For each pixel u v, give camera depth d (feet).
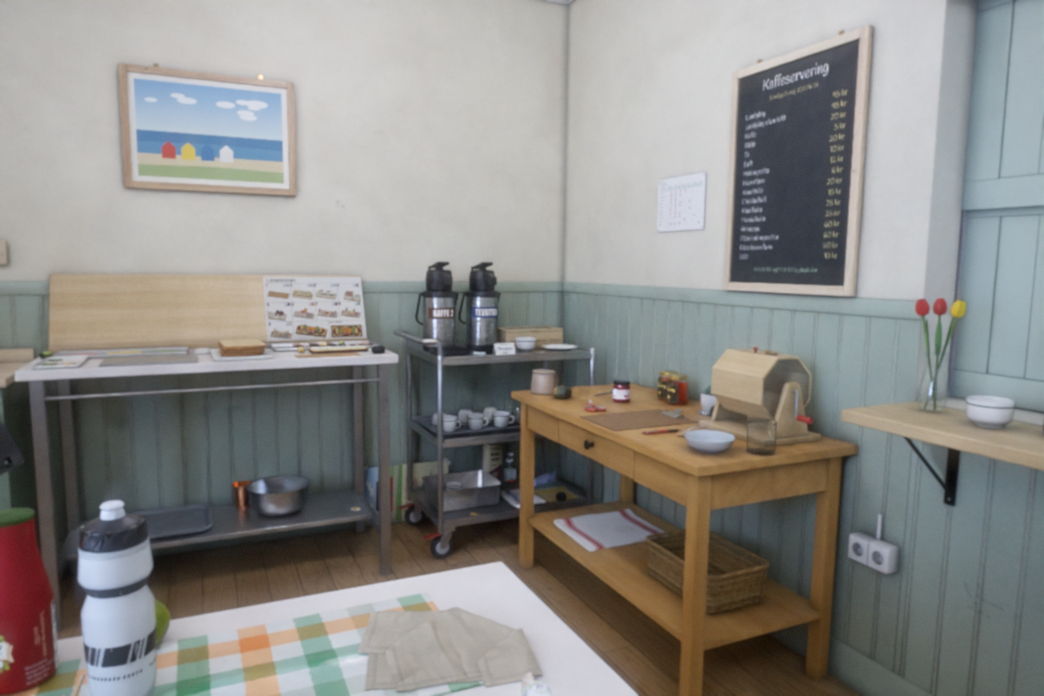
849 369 6.851
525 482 9.448
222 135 9.619
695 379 8.993
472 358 9.680
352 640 3.146
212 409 9.989
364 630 3.233
